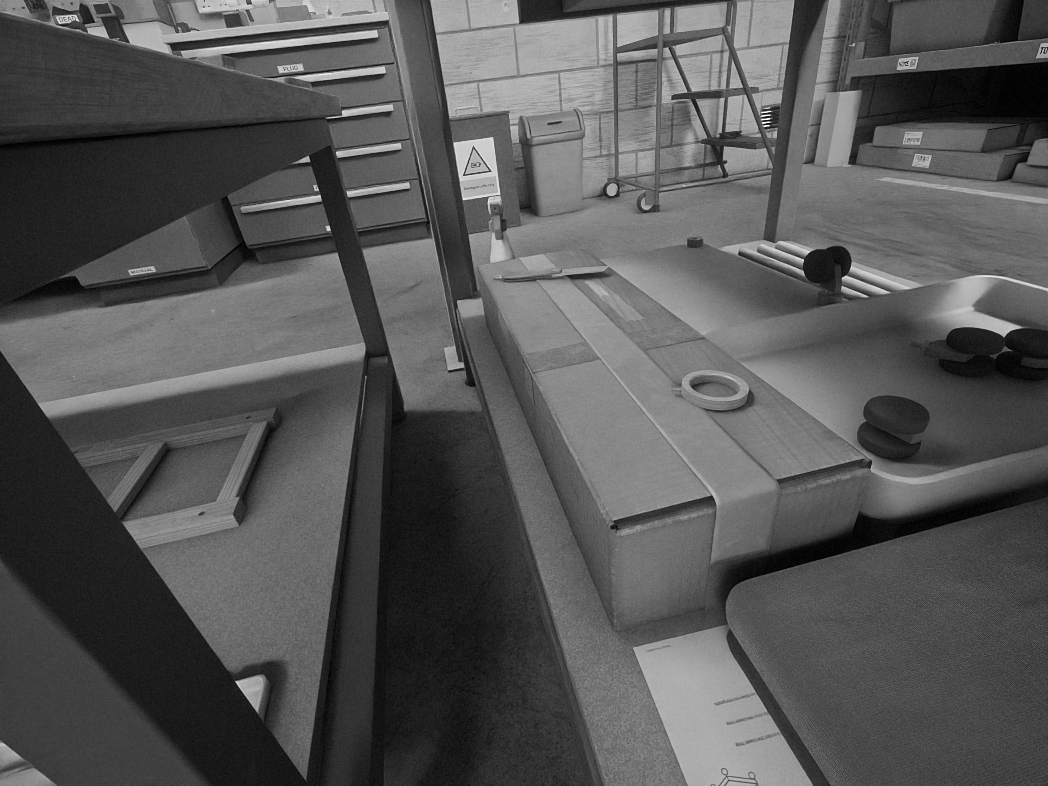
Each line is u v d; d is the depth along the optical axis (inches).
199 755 7.30
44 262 6.29
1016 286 25.79
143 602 6.80
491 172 96.89
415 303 69.06
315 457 27.68
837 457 14.24
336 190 33.87
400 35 34.25
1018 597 11.75
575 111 102.68
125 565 6.61
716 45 110.70
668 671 14.03
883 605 11.95
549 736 20.80
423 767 20.33
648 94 112.55
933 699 10.12
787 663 11.22
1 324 82.83
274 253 99.38
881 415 17.78
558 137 100.51
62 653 5.64
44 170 6.62
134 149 8.92
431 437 40.59
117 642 6.20
